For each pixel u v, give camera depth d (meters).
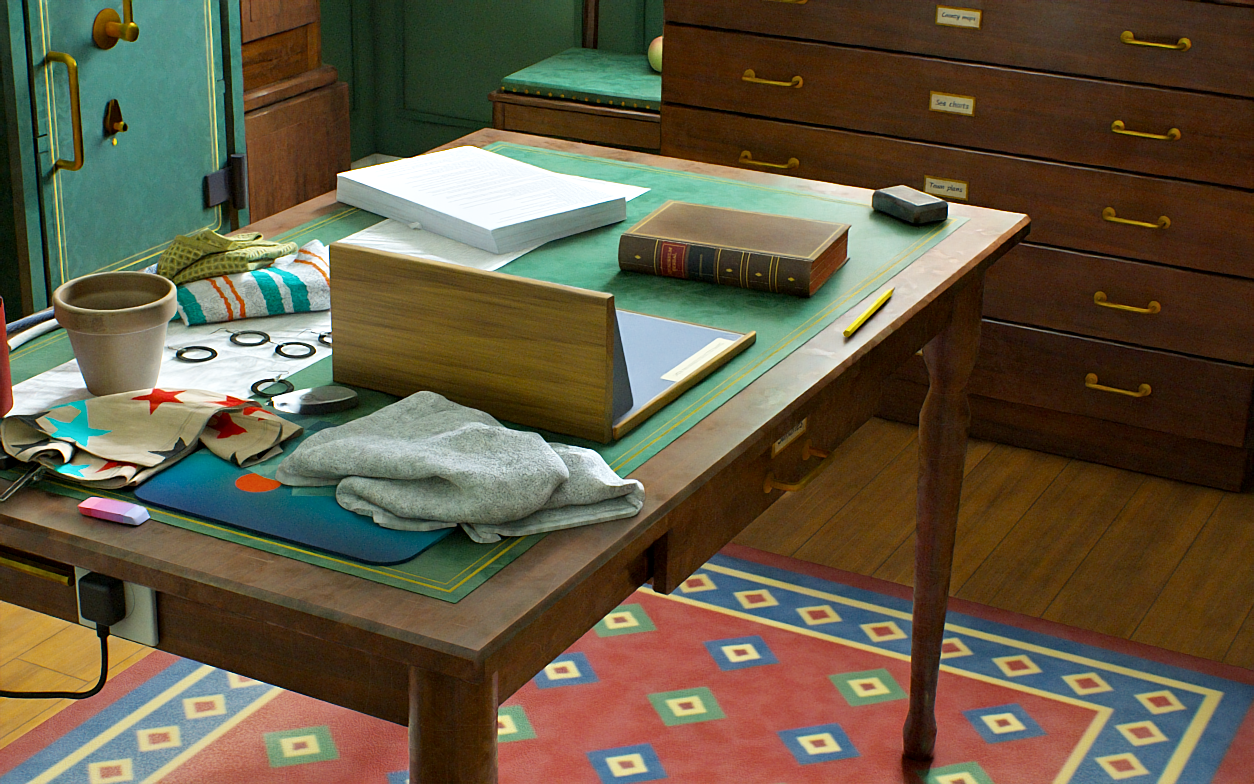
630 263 2.376
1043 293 3.703
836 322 2.244
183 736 2.879
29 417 1.879
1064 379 3.735
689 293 2.321
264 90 4.483
